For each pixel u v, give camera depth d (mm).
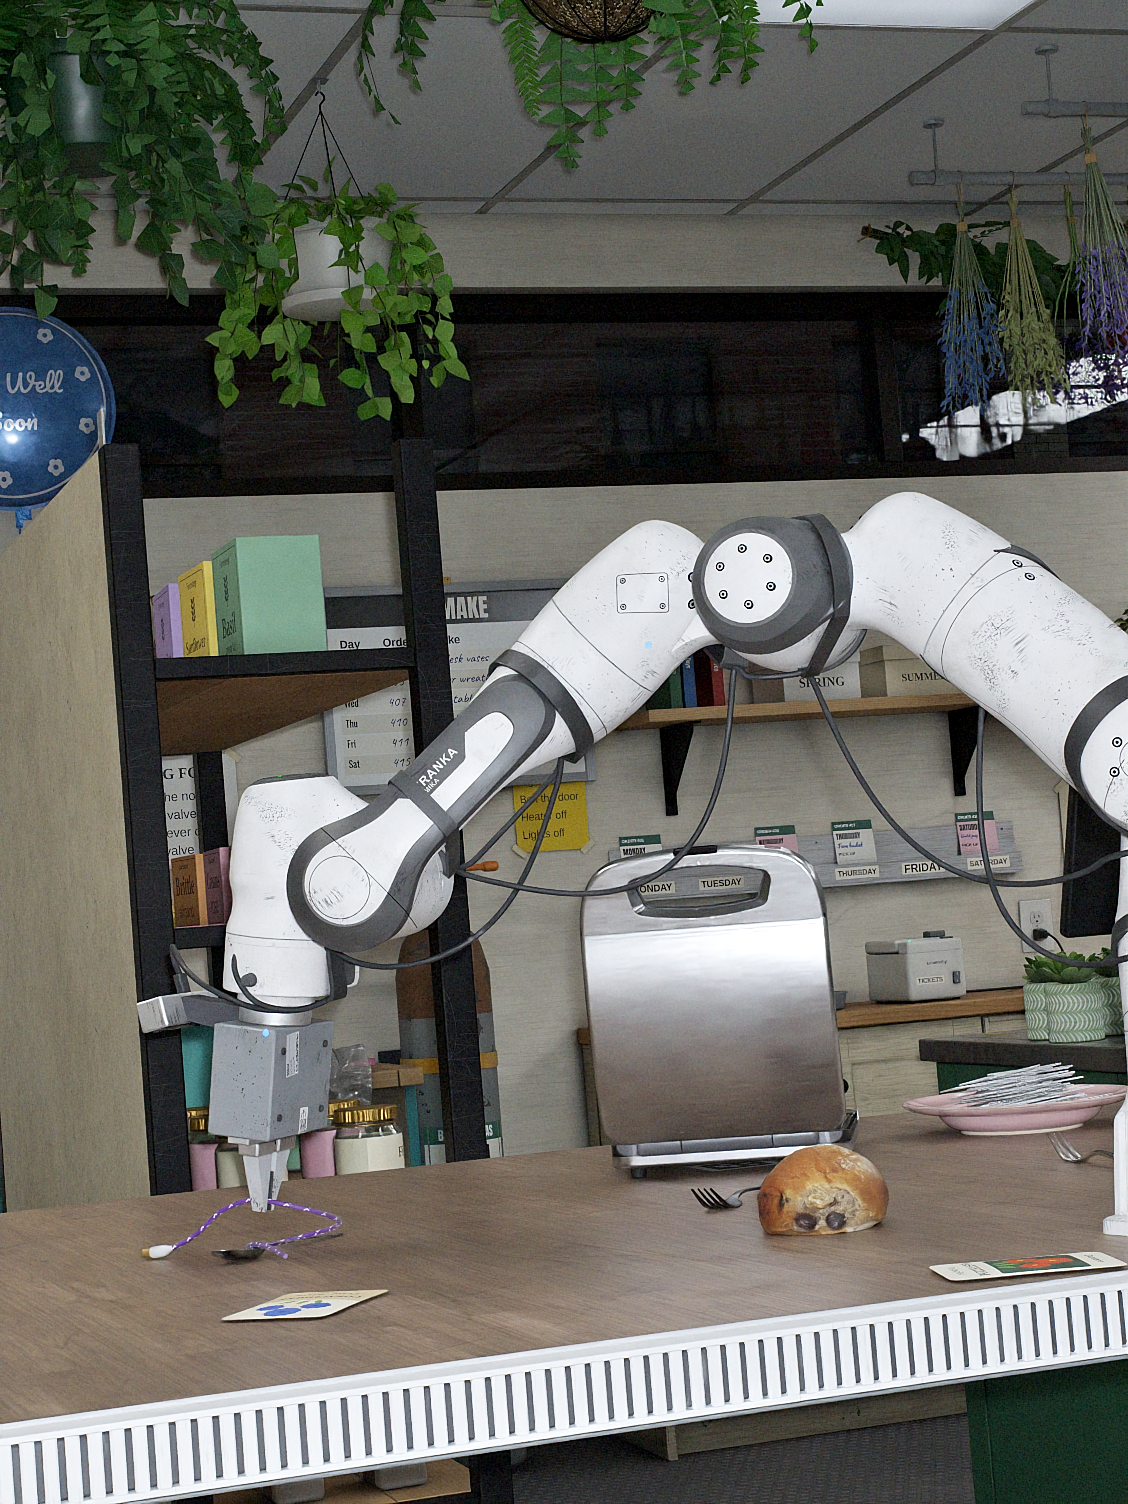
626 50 4125
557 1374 1663
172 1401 1616
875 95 5685
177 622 3668
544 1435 1656
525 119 5654
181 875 3857
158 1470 1580
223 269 4287
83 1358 1807
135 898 3091
